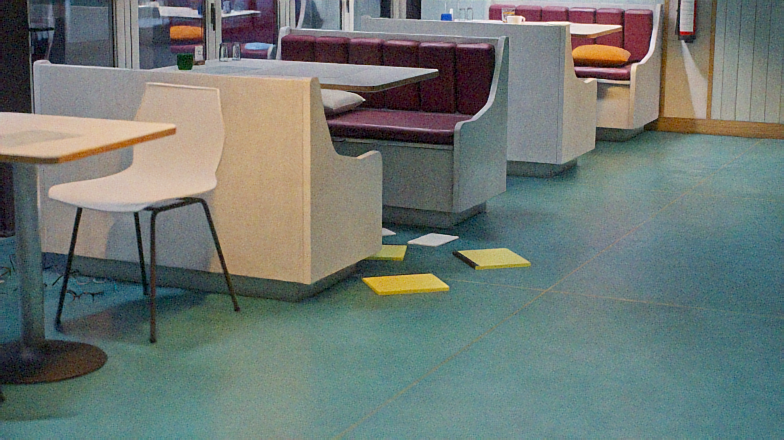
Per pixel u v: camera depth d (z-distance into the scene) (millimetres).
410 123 6845
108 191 5180
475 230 6764
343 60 7307
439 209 6740
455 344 4982
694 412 4324
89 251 5782
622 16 9675
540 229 6798
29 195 4603
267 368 4704
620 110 9328
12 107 6562
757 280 5887
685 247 6457
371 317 5303
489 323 5239
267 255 5452
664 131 9877
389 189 6826
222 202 5490
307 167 5315
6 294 5575
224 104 5409
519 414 4294
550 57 7928
